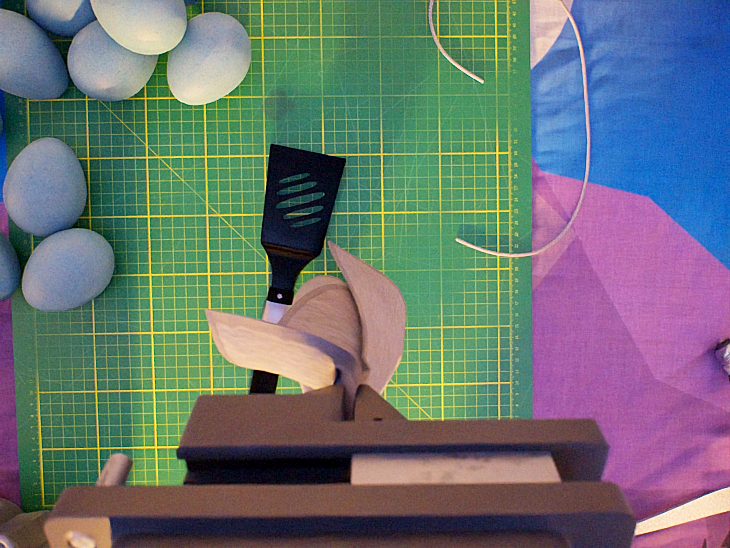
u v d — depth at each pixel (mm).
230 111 483
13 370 489
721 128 497
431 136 488
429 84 486
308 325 229
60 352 487
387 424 119
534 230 497
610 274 500
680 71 495
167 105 481
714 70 495
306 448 114
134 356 489
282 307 477
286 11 481
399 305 367
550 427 117
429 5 482
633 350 503
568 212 497
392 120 487
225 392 492
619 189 497
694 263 501
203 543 98
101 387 489
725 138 498
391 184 489
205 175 484
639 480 508
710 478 509
